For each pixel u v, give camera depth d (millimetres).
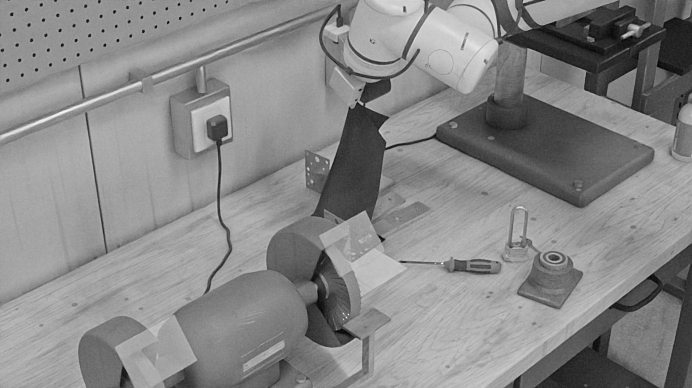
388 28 1688
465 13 1720
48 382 1650
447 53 1669
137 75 1797
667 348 3044
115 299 1824
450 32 1671
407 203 2066
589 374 2632
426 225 2002
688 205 2048
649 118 2341
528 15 1719
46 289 1849
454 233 1979
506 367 1670
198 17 1842
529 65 2681
